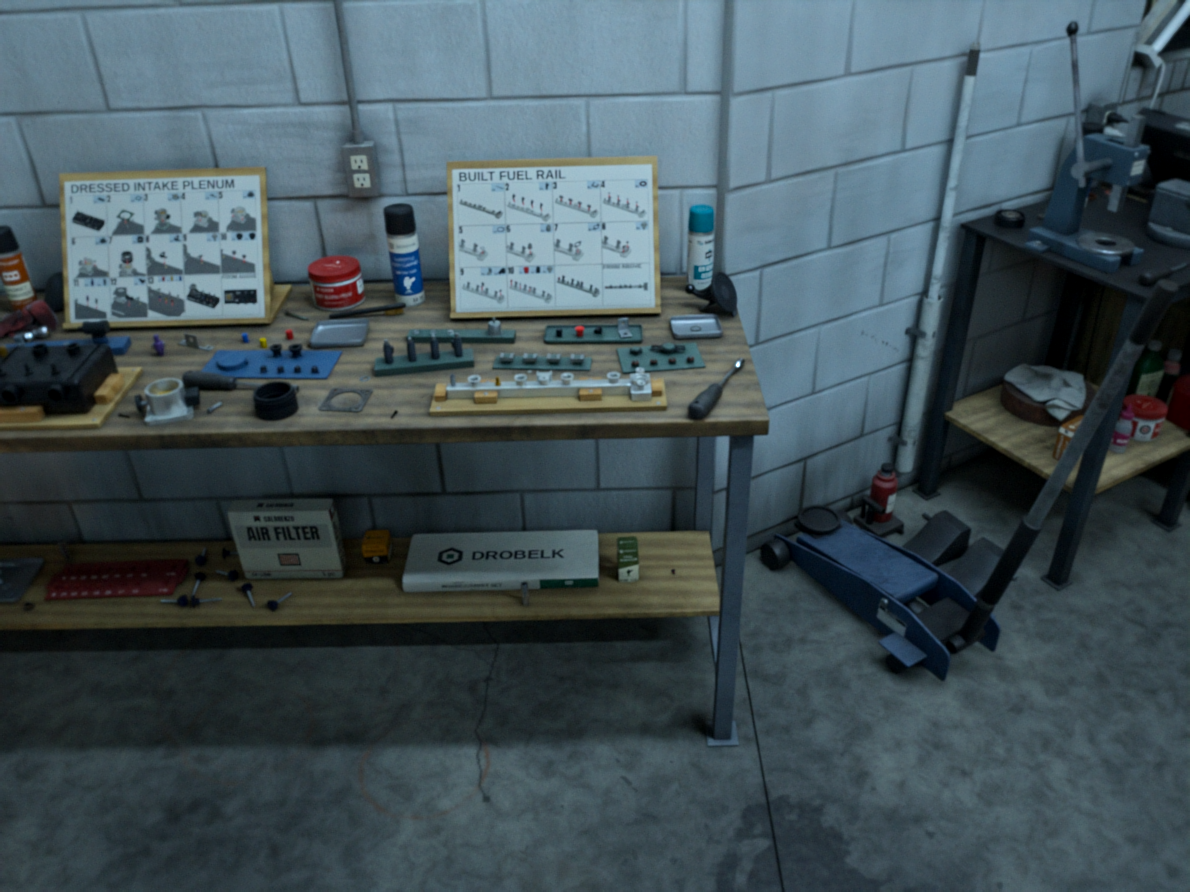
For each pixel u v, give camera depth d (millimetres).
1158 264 2323
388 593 2422
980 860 1983
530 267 2097
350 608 2380
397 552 2554
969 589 2614
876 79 2226
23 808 2138
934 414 2872
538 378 1807
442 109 2089
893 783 2145
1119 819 2052
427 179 2171
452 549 2509
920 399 2781
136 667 2489
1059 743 2222
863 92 2224
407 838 2060
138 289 2104
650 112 2095
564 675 2436
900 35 2201
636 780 2170
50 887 1977
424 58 2032
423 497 2642
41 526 2688
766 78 2073
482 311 2102
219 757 2246
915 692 2361
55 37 2002
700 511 2571
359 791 2161
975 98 2412
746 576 2727
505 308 2102
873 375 2715
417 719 2329
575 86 2065
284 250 2259
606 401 1789
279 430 1757
